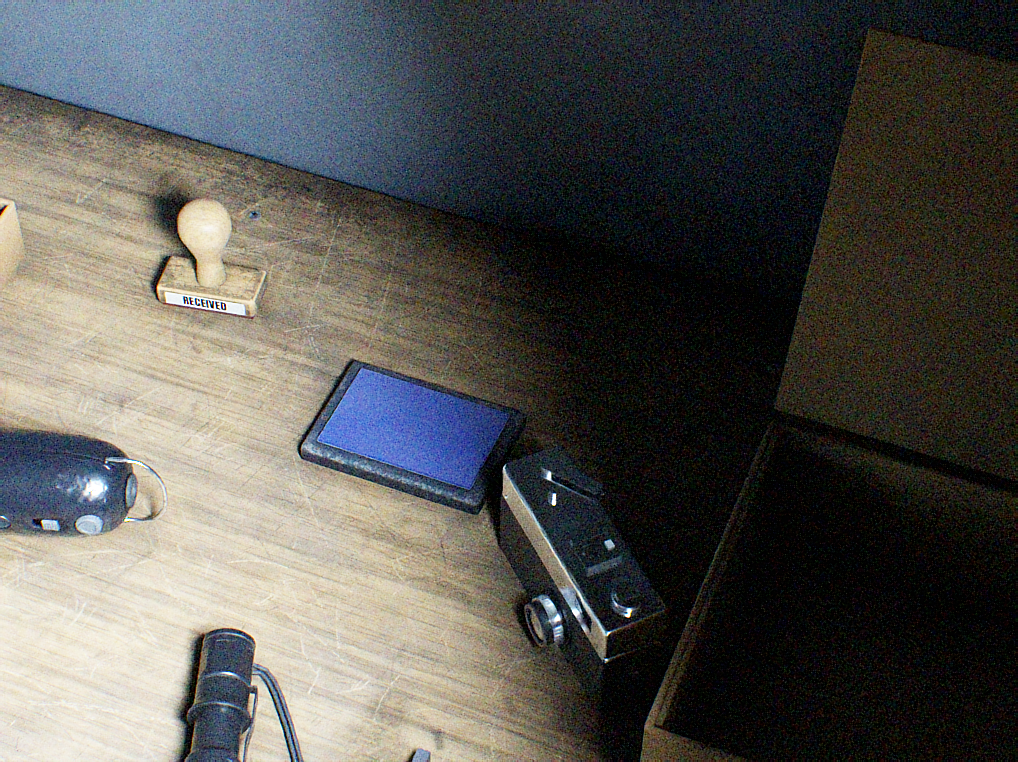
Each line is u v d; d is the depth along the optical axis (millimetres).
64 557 1063
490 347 1176
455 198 1263
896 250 943
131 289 1201
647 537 1082
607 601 963
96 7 1262
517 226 1260
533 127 1194
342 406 1122
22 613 1038
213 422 1130
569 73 1153
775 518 1045
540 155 1208
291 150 1289
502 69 1170
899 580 1043
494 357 1170
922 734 996
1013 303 934
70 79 1321
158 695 1005
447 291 1206
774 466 1016
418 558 1068
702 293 1211
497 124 1203
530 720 1001
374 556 1068
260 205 1255
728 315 1198
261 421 1132
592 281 1215
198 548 1069
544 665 1023
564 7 1119
